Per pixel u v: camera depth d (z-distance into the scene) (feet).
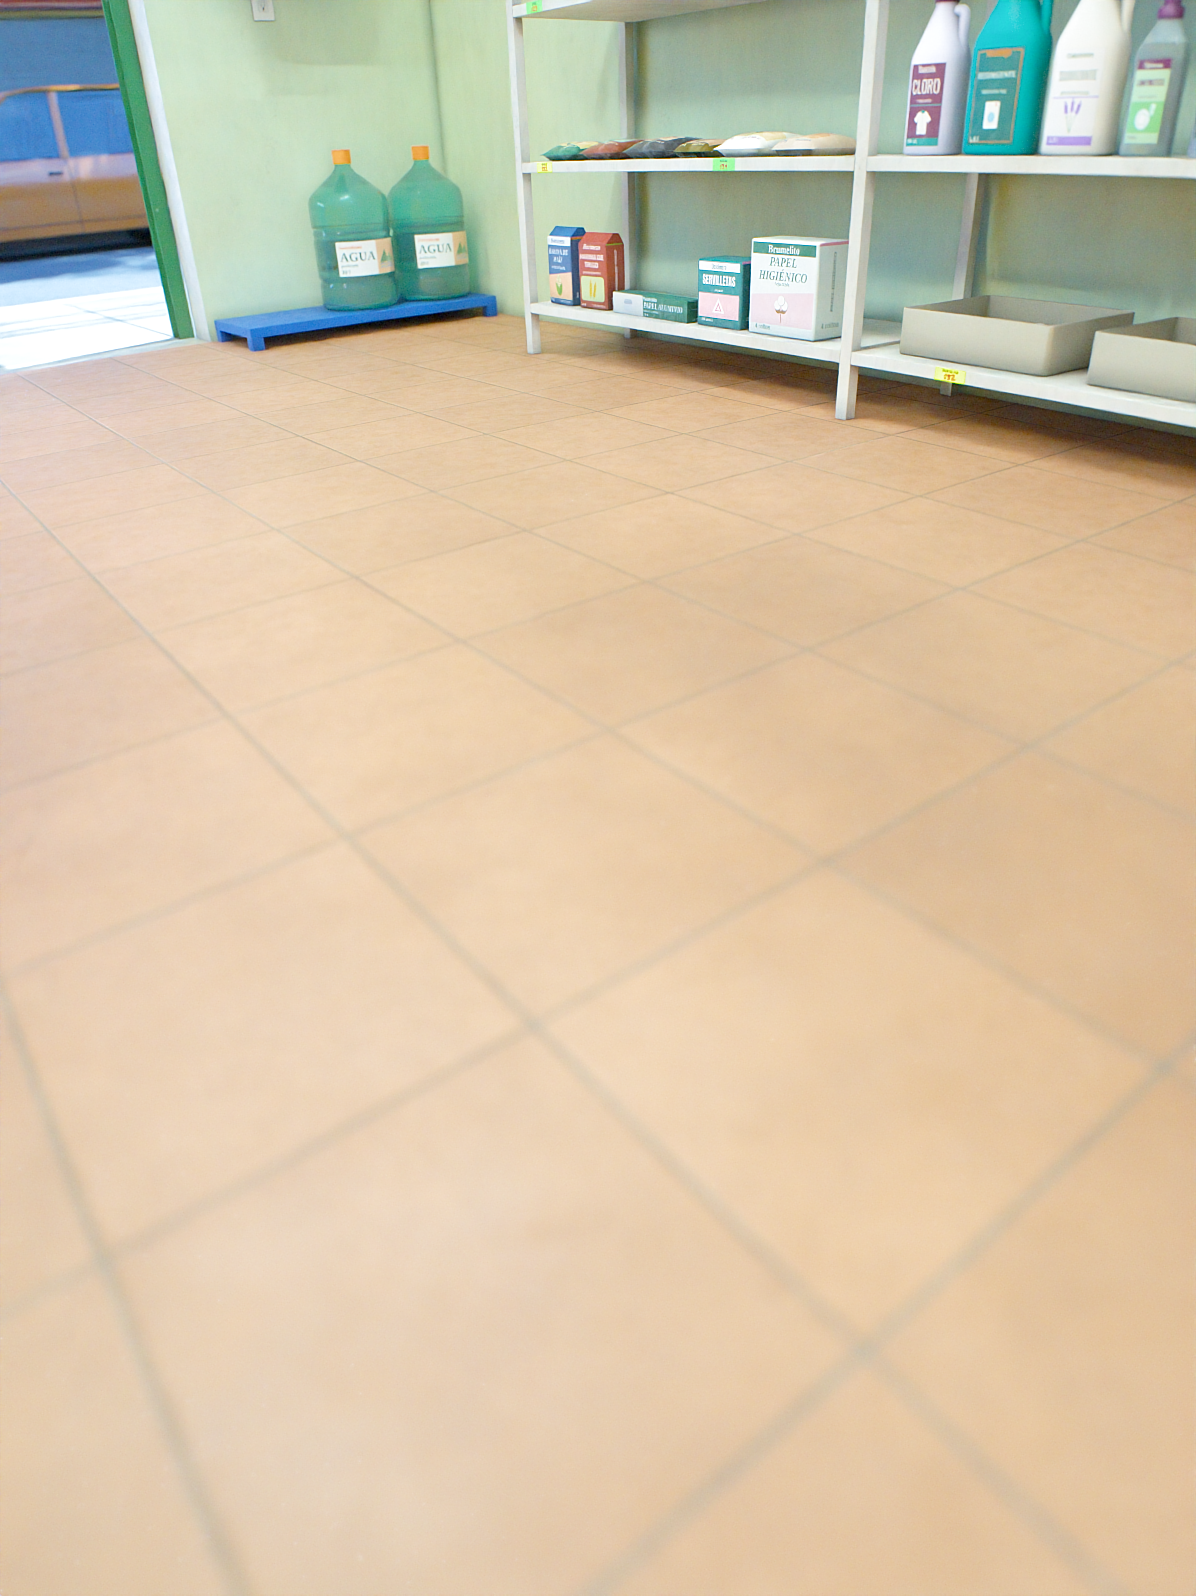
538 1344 1.722
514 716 3.620
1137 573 4.590
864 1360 1.677
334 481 6.274
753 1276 1.815
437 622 4.352
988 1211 1.905
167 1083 2.239
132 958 2.595
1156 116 5.021
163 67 10.044
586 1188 1.983
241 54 10.410
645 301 8.510
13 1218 1.953
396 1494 1.526
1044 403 7.357
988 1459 1.536
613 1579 1.421
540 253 11.355
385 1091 2.205
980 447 6.480
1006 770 3.213
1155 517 5.246
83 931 2.692
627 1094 2.177
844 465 6.198
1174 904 2.635
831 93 7.789
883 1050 2.255
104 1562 1.448
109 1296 1.812
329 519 5.626
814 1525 1.471
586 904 2.723
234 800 3.216
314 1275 1.842
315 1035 2.351
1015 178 6.915
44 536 5.598
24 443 7.575
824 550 4.944
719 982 2.456
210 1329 1.757
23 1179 2.030
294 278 11.722
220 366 10.021
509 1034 2.336
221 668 4.044
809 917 2.647
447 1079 2.228
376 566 4.962
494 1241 1.892
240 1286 1.826
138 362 10.494
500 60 10.705
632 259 10.062
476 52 10.968
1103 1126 2.056
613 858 2.892
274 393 8.719
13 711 3.797
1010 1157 2.004
